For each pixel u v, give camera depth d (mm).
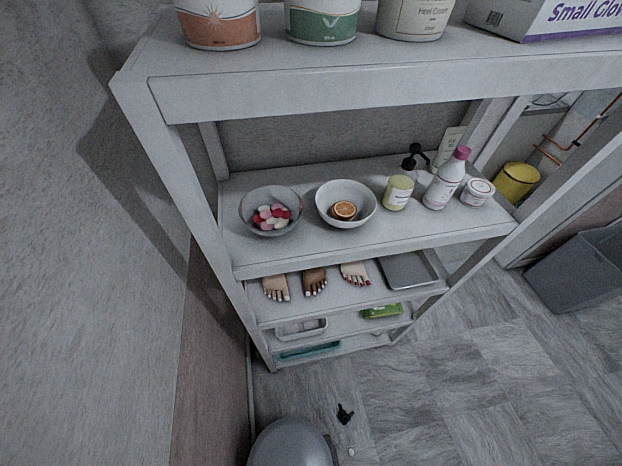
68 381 293
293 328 1187
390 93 300
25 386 245
